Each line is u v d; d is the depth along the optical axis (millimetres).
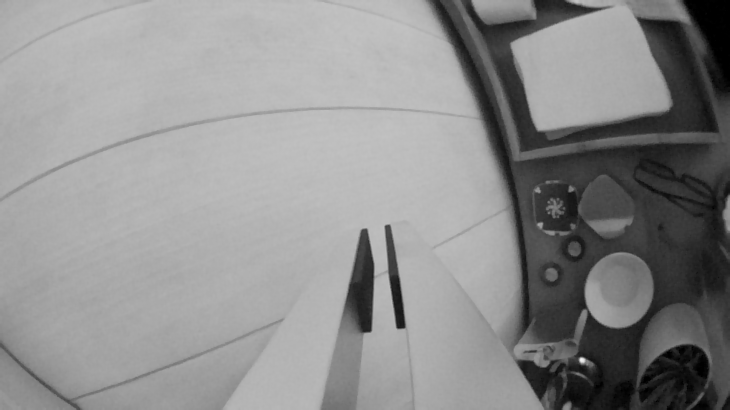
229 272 143
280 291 158
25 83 59
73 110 89
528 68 198
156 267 122
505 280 313
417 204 219
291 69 162
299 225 165
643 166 121
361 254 57
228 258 143
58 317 89
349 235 71
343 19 186
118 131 108
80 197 98
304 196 167
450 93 262
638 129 119
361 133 191
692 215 72
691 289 84
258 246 152
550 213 266
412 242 55
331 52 179
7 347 62
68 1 56
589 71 133
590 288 226
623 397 160
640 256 161
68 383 87
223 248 142
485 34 235
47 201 85
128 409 106
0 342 58
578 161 214
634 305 168
